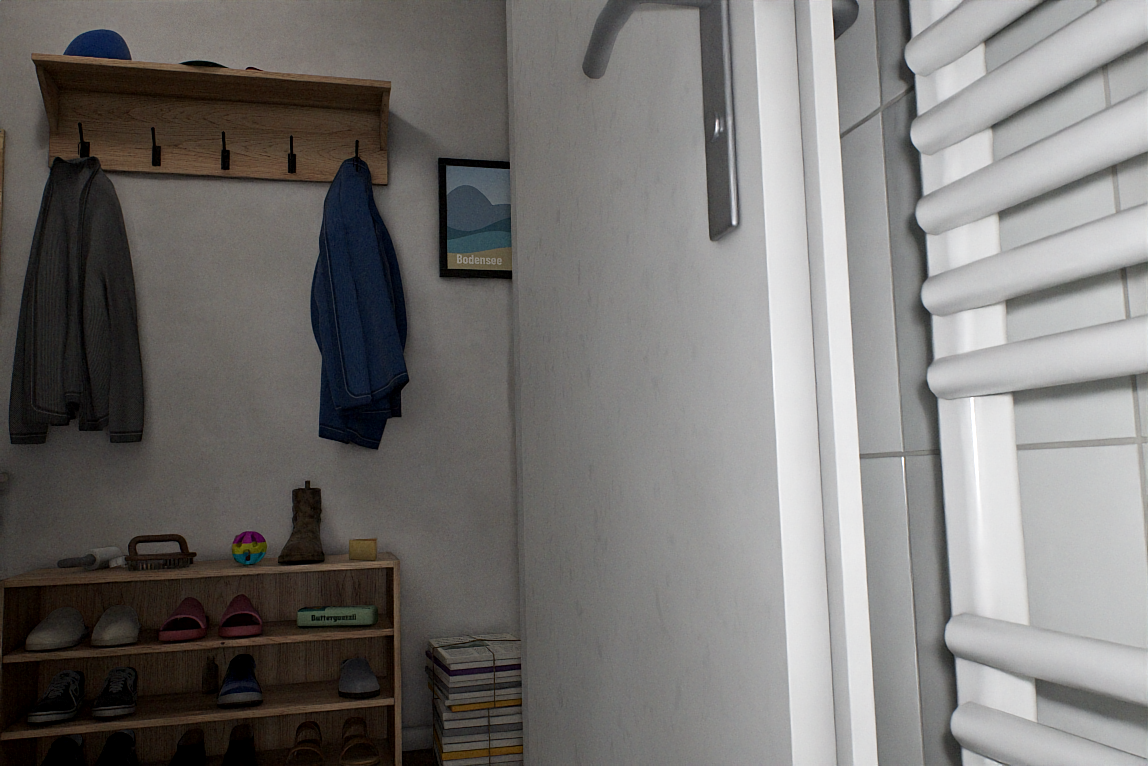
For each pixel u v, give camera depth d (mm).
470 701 2395
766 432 550
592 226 950
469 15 2960
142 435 2584
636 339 803
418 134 2876
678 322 698
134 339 2534
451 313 2843
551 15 1141
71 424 2541
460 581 2764
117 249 2561
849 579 518
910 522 659
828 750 524
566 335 1069
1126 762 365
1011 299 563
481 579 2780
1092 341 375
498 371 2861
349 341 2632
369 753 2439
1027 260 408
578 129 1007
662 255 734
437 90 2907
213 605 2555
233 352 2669
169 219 2663
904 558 666
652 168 757
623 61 837
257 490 2645
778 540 535
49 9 2640
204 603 2550
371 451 2738
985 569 458
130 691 2328
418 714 2693
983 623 443
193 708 2321
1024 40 552
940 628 628
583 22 982
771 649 545
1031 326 547
